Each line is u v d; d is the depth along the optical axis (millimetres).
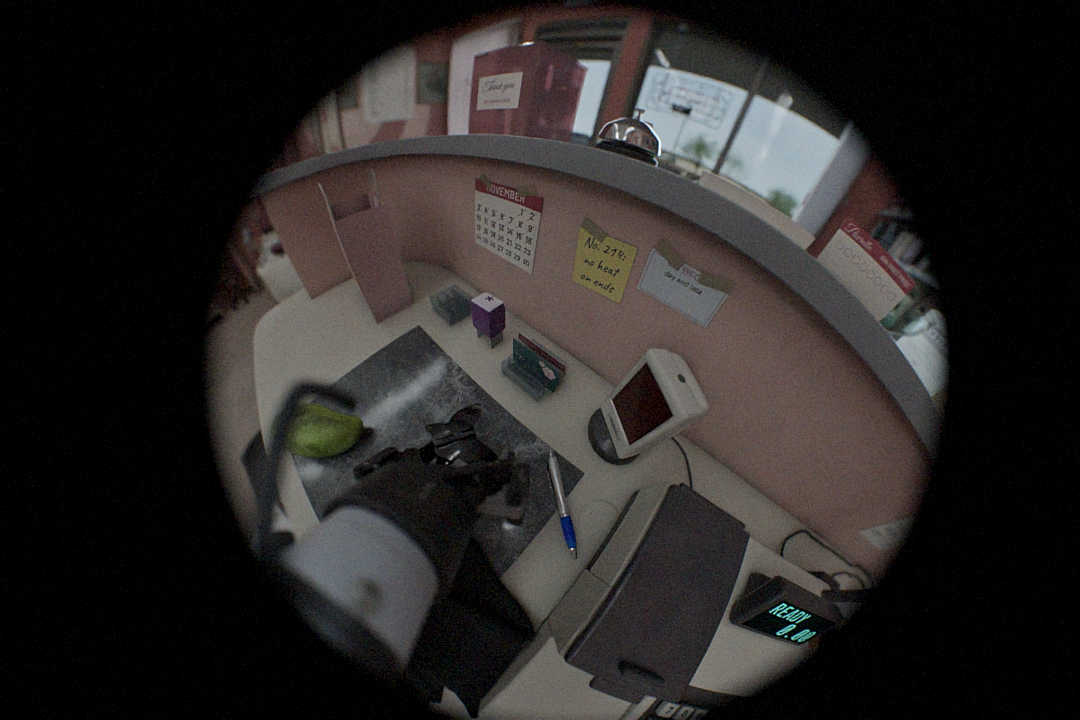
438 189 324
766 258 123
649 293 242
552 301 343
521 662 110
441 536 79
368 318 342
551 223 256
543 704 77
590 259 259
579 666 86
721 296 194
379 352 307
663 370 210
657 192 141
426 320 371
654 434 217
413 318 367
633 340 297
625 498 268
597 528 239
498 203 277
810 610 84
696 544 158
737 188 138
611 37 690
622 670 81
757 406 232
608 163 144
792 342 169
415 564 60
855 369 132
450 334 364
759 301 172
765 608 102
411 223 395
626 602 122
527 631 140
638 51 701
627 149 183
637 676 76
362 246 240
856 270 105
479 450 216
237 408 552
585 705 80
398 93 1071
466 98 1418
